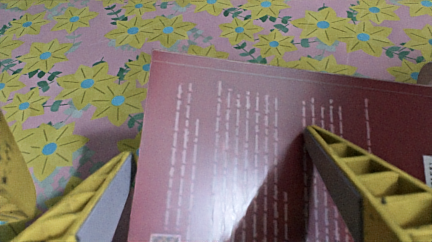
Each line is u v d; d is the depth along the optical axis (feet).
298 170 0.551
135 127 1.389
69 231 0.352
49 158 1.327
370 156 0.416
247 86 0.575
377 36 1.618
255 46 1.646
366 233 0.344
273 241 0.514
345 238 0.536
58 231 0.387
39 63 1.687
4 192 0.352
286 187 0.540
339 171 0.397
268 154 0.548
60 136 1.391
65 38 1.798
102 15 1.905
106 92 1.528
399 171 0.372
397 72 1.465
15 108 1.508
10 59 1.724
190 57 0.569
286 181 0.542
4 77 1.642
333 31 1.667
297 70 0.601
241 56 1.610
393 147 0.594
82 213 0.384
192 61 0.568
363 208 0.342
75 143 1.362
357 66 1.506
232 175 0.529
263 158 0.545
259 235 0.513
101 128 1.400
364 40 1.608
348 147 0.458
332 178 0.427
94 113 1.454
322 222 0.536
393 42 1.583
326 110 0.590
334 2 1.812
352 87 0.612
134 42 1.736
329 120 0.586
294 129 0.569
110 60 1.662
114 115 1.439
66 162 1.309
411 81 1.428
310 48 1.604
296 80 0.595
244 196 0.524
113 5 1.959
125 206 1.176
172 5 1.917
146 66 1.617
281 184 0.539
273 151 0.551
